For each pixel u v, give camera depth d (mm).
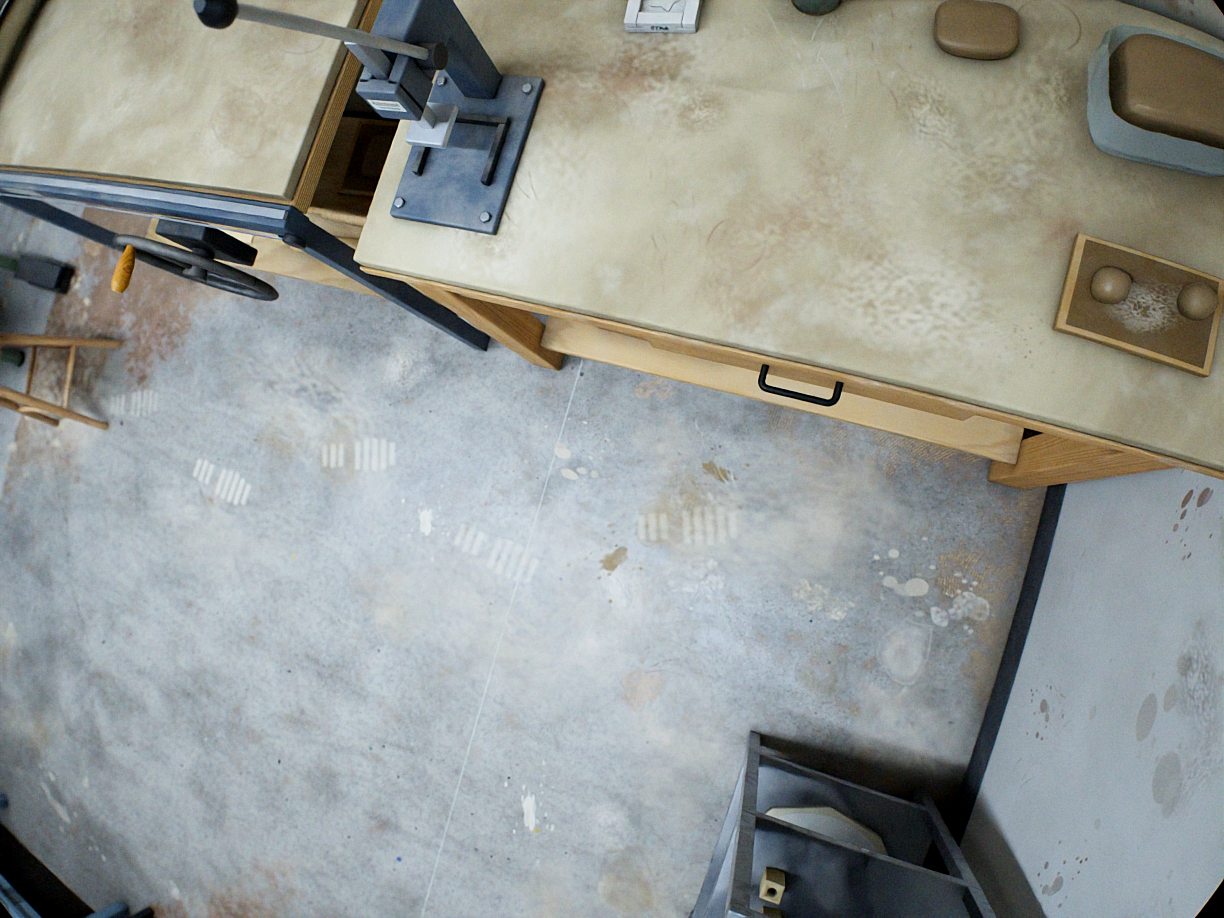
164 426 2122
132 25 1186
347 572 1876
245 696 1925
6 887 1729
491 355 1835
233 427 2041
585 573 1698
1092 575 1124
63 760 2113
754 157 883
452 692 1755
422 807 1741
